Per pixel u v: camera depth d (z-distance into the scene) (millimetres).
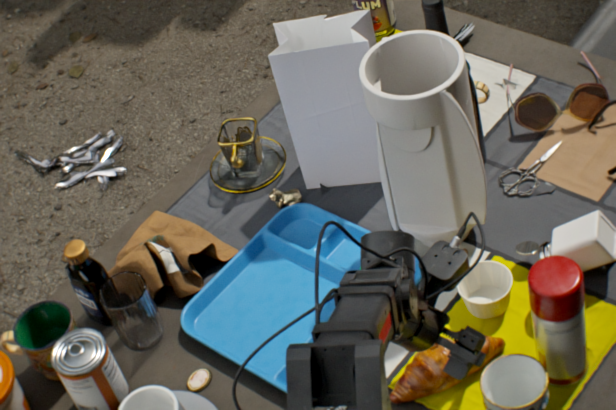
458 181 1587
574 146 1794
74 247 1655
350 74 1699
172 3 3982
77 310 1763
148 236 1824
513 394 1471
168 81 3686
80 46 3917
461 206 1617
